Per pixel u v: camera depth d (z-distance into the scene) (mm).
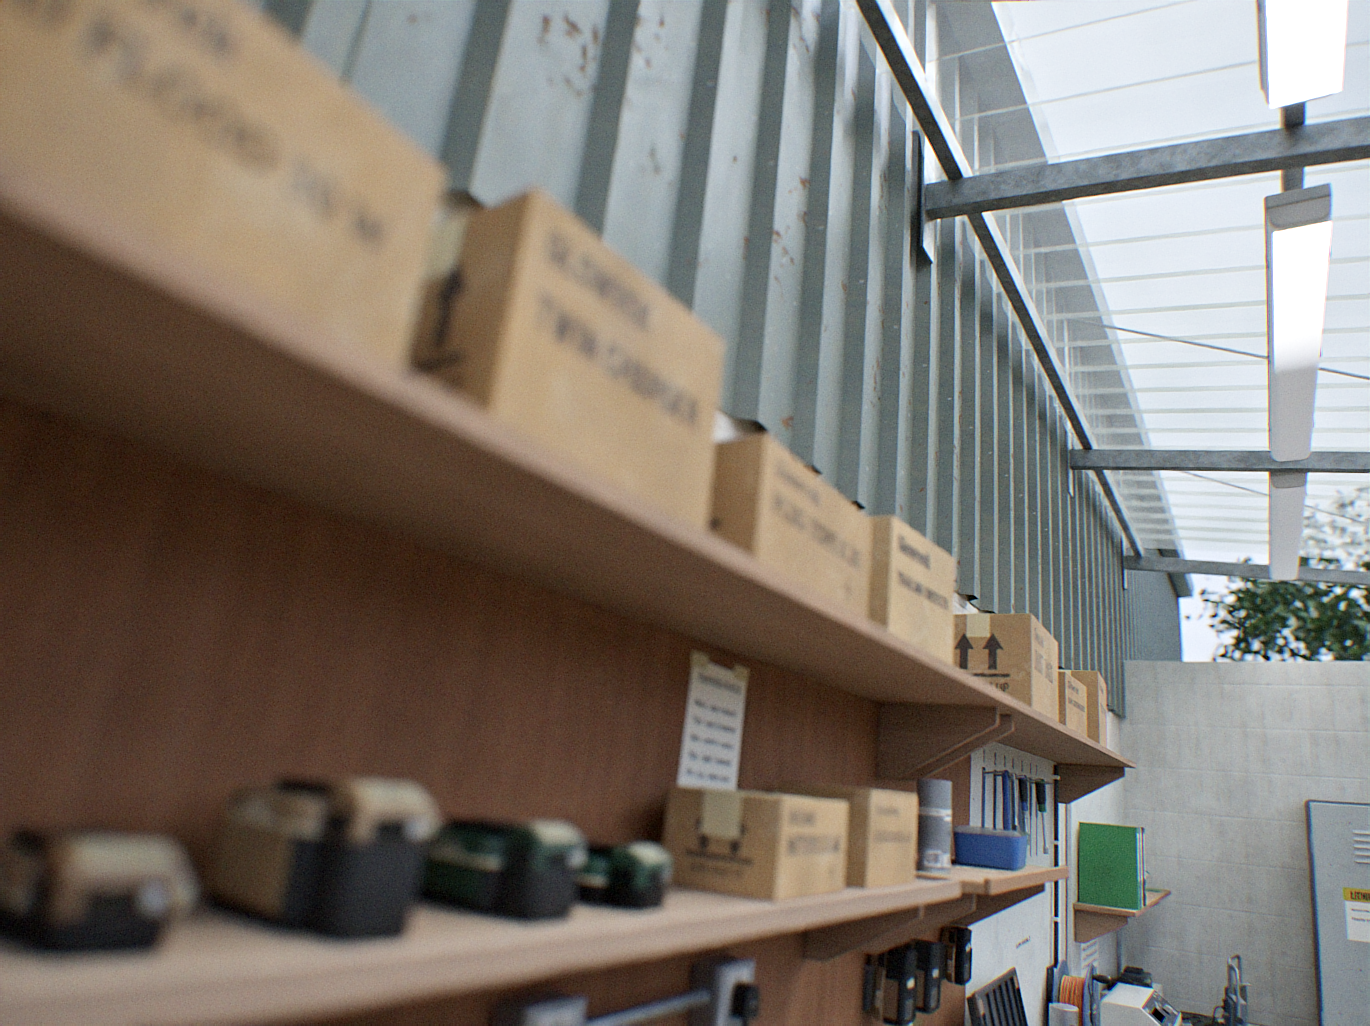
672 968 1080
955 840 1812
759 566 807
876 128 1934
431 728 798
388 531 772
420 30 868
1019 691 1768
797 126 1644
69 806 545
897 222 2042
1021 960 2528
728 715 1237
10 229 342
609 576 855
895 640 1091
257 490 673
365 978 460
